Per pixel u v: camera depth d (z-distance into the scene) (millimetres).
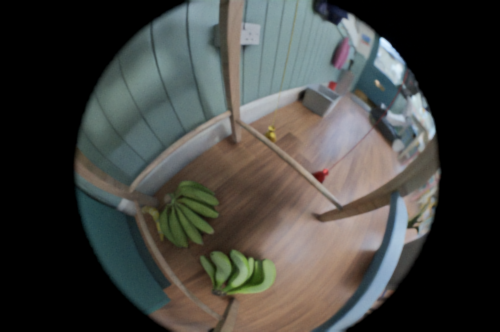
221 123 438
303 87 680
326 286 230
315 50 386
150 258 215
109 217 117
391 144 807
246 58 272
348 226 358
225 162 463
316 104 642
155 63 100
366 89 1086
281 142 533
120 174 185
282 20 141
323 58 503
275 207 393
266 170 458
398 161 665
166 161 340
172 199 294
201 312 141
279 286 251
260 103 518
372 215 375
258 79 395
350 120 764
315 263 293
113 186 104
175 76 176
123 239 137
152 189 346
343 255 296
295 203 403
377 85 796
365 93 1163
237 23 65
